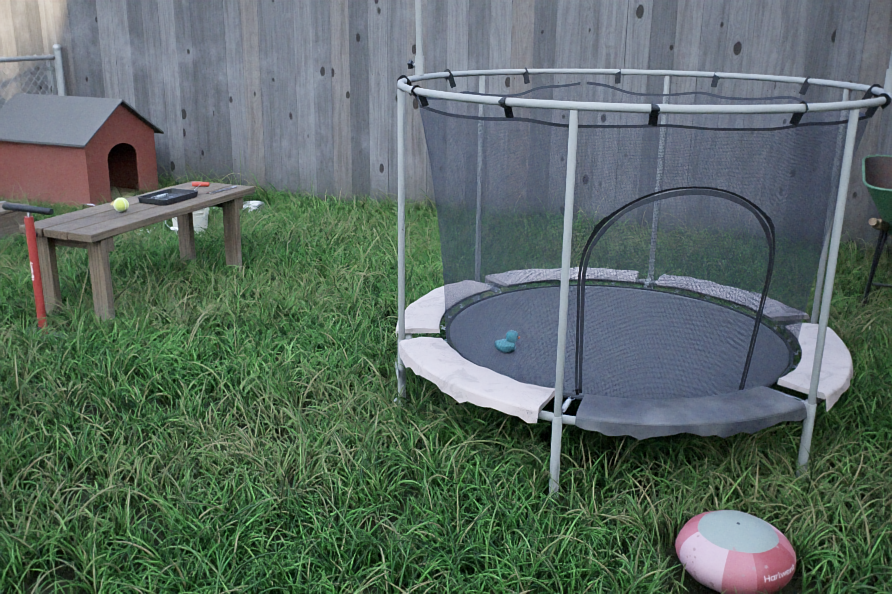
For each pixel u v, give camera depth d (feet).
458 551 7.307
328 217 18.133
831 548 7.507
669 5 16.904
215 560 7.205
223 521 7.470
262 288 14.115
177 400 10.014
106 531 7.722
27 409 9.868
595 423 7.931
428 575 6.887
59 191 20.087
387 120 19.821
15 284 14.246
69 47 22.694
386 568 6.931
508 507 7.859
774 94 16.617
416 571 7.044
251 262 15.637
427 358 9.254
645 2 17.055
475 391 8.485
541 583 6.751
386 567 7.006
